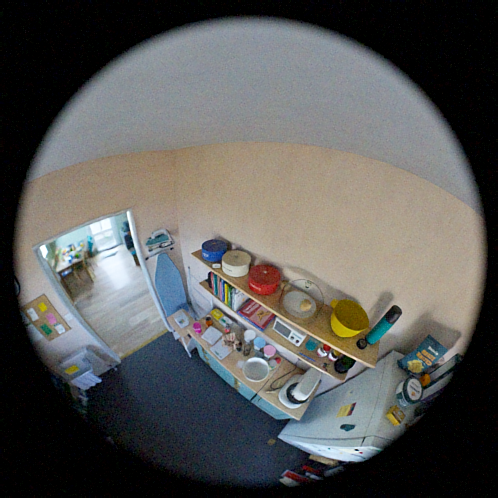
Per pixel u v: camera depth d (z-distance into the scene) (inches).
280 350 55.32
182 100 8.33
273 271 39.68
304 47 2.41
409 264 20.32
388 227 21.55
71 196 29.06
